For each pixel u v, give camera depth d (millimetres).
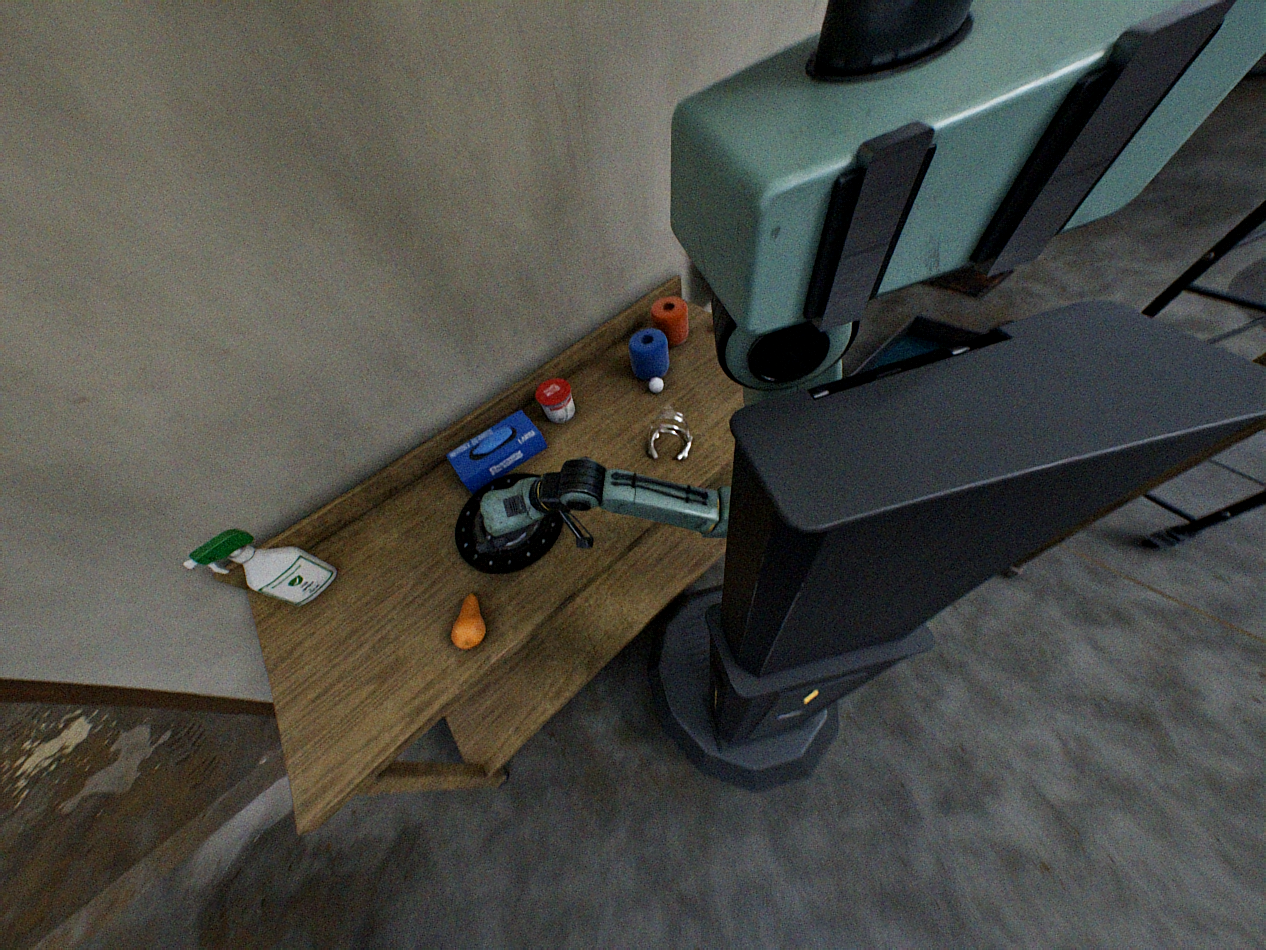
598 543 1010
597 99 1008
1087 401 246
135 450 864
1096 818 1301
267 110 727
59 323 732
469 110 872
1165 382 246
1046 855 1274
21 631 945
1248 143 2692
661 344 1206
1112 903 1228
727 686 637
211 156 720
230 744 1801
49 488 836
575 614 1620
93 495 872
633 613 1584
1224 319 2110
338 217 837
